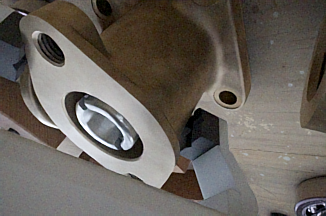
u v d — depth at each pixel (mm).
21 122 282
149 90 79
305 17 101
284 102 139
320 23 101
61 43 69
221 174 97
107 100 78
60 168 55
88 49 69
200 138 98
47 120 123
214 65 114
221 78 122
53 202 50
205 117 105
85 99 89
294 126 149
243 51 114
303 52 113
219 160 98
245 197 89
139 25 95
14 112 282
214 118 108
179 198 68
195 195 225
